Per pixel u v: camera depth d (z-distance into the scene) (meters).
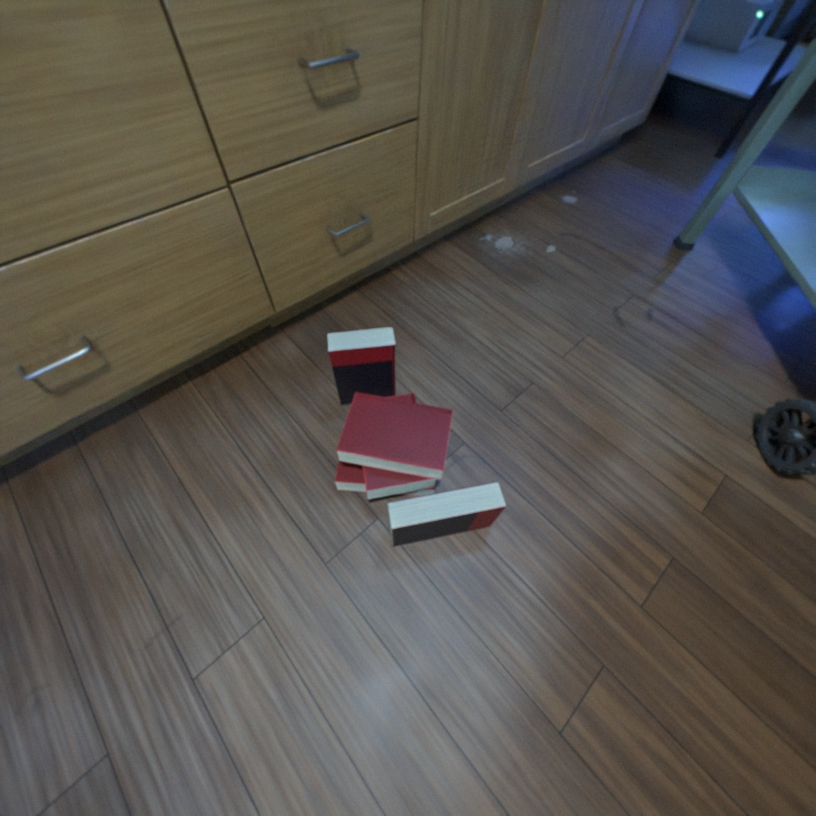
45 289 0.574
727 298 1.175
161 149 0.562
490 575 0.708
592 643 0.655
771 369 1.021
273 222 0.757
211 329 0.816
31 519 0.726
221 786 0.539
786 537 0.771
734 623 0.681
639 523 0.774
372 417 0.729
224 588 0.676
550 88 1.085
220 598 0.668
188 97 0.546
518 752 0.573
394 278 1.157
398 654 0.634
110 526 0.726
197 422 0.857
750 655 0.655
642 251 1.290
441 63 0.789
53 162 0.494
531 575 0.711
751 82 1.608
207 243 0.695
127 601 0.659
